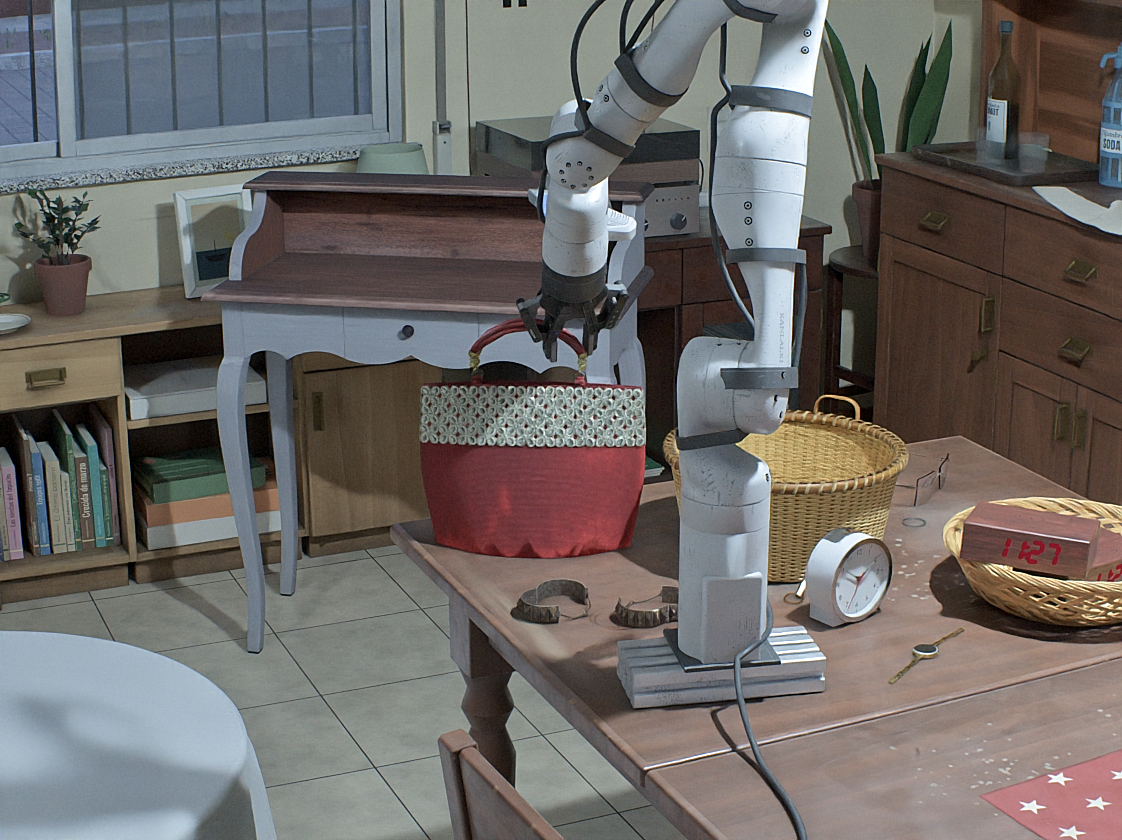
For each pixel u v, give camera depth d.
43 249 4.115
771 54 1.925
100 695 3.142
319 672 3.858
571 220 2.145
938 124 5.105
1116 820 1.732
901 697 2.004
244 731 3.035
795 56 1.906
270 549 4.405
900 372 4.587
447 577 2.337
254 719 3.651
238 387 3.791
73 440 4.310
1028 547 2.139
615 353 3.691
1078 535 2.131
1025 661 2.082
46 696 3.133
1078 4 4.423
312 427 4.306
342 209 3.993
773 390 1.895
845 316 5.190
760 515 1.952
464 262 3.941
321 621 4.104
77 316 4.129
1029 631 2.160
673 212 4.439
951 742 1.901
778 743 1.909
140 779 2.862
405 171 4.237
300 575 4.353
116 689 3.165
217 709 3.099
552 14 4.604
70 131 4.244
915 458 2.752
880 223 4.809
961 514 2.334
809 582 2.180
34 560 4.192
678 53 1.950
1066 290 3.935
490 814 1.551
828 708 1.983
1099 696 1.991
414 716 3.669
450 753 1.592
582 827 3.257
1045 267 3.992
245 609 4.164
